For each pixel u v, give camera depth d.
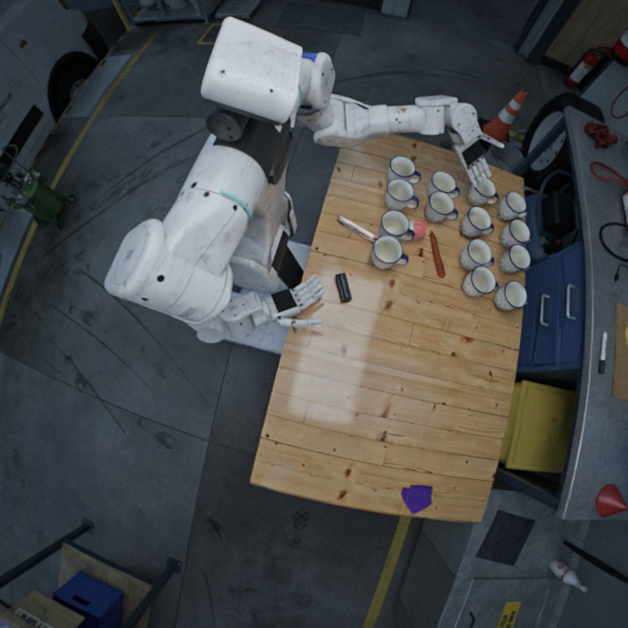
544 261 1.128
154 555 1.398
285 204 0.663
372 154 1.009
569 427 1.125
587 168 0.877
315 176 1.835
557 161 1.399
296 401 0.855
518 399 1.175
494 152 1.749
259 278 0.720
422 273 0.928
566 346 0.908
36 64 1.624
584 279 0.867
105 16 2.481
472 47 2.185
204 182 0.322
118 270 0.332
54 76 1.920
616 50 0.983
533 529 1.001
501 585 0.942
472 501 0.799
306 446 0.832
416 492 0.793
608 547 0.808
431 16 2.276
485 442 0.834
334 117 0.670
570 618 0.810
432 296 0.915
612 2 1.413
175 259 0.327
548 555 0.973
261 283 0.764
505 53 2.195
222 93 0.239
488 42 2.220
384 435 0.839
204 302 0.375
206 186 0.321
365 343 0.887
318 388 0.862
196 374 1.607
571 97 1.258
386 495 0.806
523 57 2.200
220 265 0.375
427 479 0.814
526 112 2.027
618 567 0.732
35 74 1.655
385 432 0.841
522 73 2.141
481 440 0.835
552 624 0.880
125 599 1.117
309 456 0.827
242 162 0.339
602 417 0.708
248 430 1.557
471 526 1.033
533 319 1.148
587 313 0.793
